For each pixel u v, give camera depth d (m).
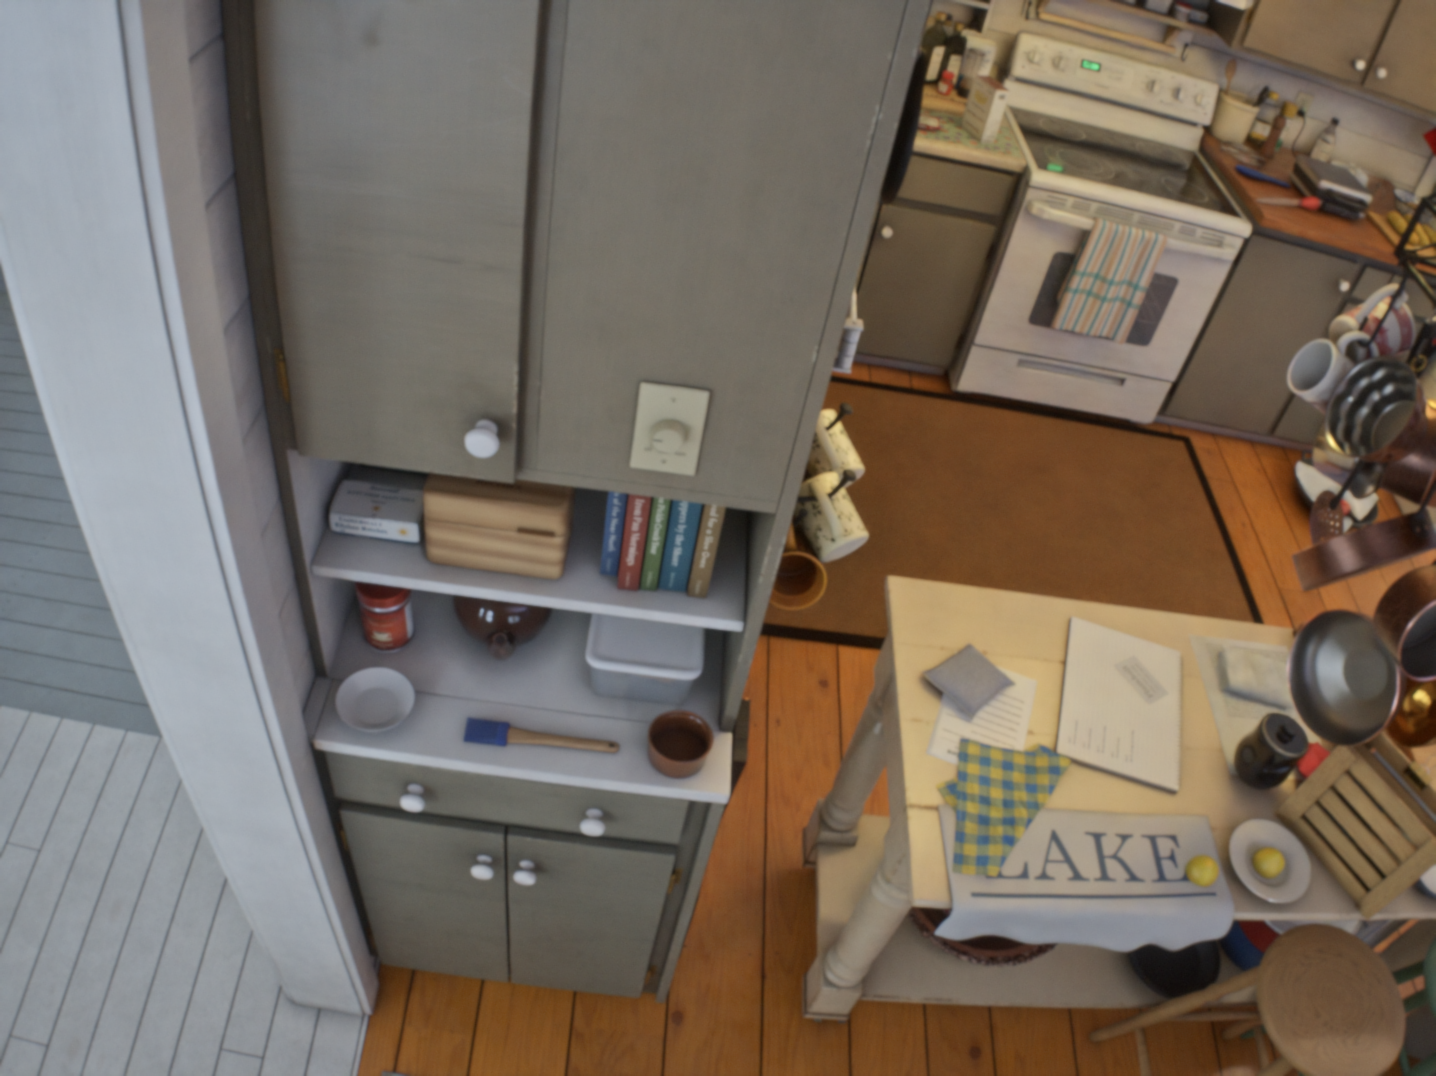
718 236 0.964
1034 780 1.538
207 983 1.958
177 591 1.077
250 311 1.031
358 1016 1.980
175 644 1.142
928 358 3.699
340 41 0.811
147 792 2.228
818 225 0.952
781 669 2.786
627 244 0.972
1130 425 3.837
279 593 1.261
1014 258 3.309
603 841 1.586
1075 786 1.549
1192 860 1.460
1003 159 3.137
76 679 2.391
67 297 0.811
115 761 2.263
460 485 1.277
